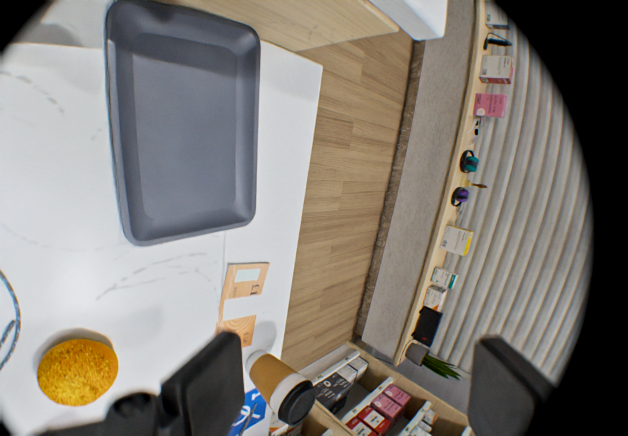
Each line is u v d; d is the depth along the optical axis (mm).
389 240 2046
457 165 1635
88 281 250
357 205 1854
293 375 384
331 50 1312
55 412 258
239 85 284
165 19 216
